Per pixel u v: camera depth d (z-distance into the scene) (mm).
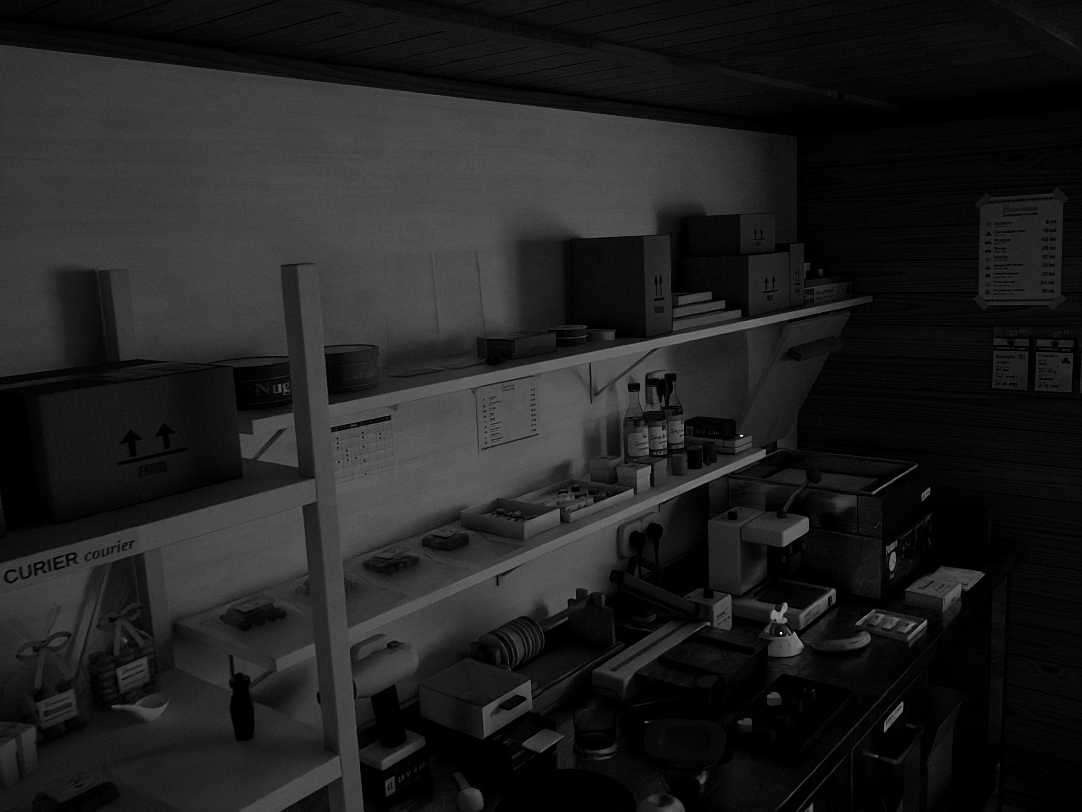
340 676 1161
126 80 1366
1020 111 2624
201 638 1444
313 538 1131
